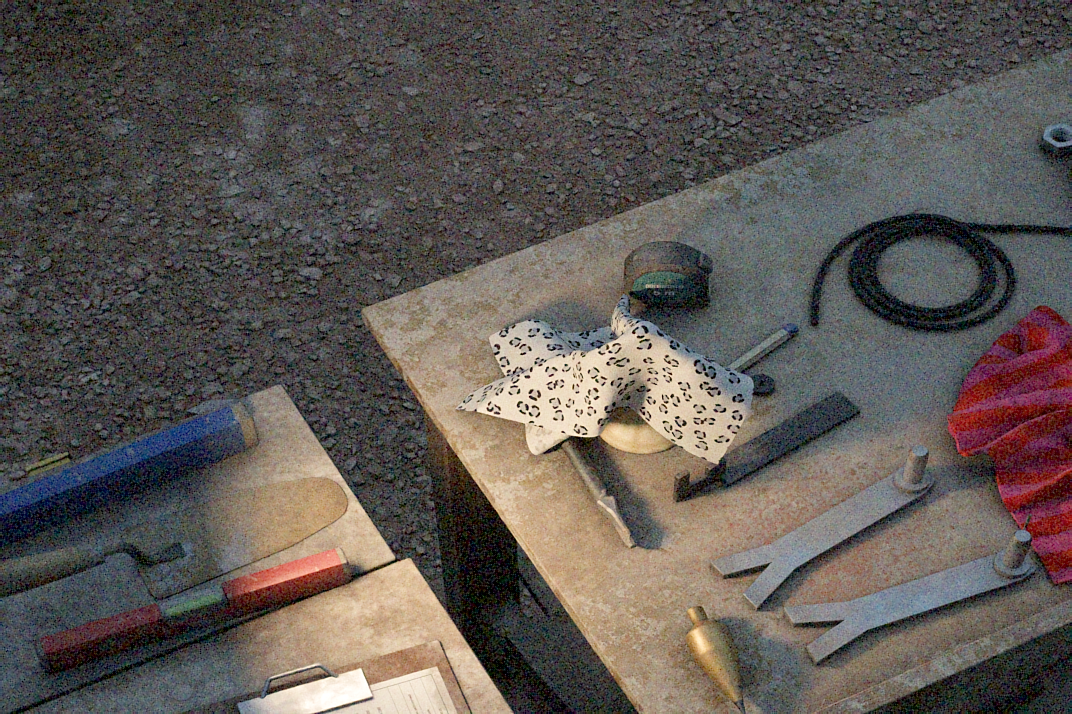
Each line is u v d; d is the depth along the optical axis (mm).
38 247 3106
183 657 1860
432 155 3202
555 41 3337
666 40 3334
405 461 2891
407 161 3196
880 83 3285
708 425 1894
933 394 2003
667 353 1862
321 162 3195
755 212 2129
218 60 3315
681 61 3305
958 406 1985
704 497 1938
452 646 1866
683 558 1902
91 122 3243
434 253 3097
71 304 3043
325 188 3166
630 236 2112
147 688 1843
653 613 1871
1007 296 2060
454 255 3094
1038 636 1792
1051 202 2136
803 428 1974
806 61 3312
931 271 2086
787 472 1954
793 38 3339
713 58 3316
